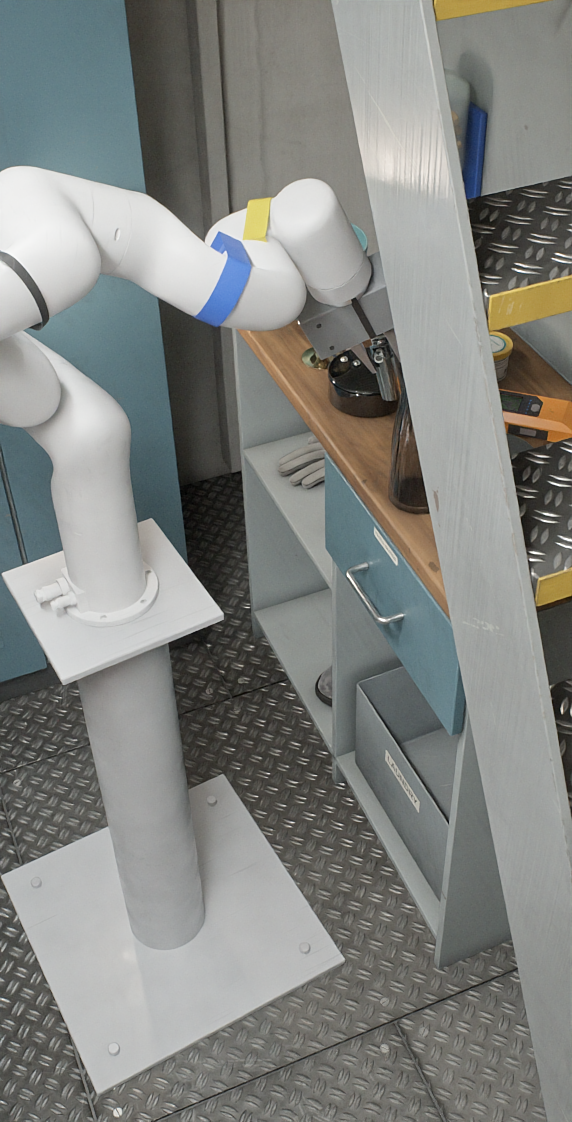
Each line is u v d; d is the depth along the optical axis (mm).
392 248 1138
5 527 2122
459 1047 1895
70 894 2107
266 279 1201
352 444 1685
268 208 1258
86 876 2133
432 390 1144
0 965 2024
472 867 1815
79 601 1487
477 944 1989
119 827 1801
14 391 1228
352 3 1072
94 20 1640
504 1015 1932
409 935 2042
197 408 2840
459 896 1857
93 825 2228
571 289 1041
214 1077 1872
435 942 2030
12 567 2185
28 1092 1863
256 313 1222
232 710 2424
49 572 1575
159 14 2234
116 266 1161
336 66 2435
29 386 1239
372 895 2101
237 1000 1952
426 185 1037
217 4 2264
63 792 2286
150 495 2204
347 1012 1943
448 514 1190
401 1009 1944
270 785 2283
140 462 2147
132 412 2072
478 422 1071
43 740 2382
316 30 2371
